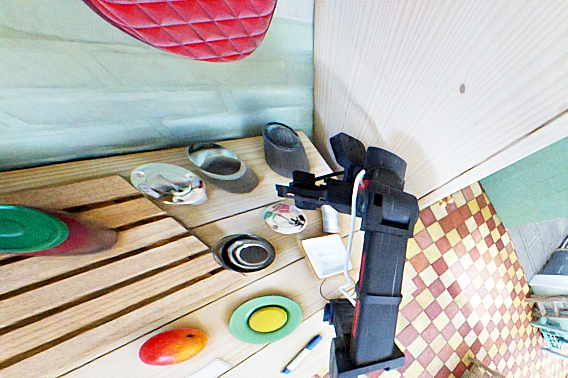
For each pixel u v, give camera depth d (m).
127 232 0.340
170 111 0.326
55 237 0.257
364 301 0.235
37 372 0.292
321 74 0.371
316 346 0.546
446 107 0.250
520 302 2.780
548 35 0.156
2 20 0.182
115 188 0.332
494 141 0.237
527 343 2.932
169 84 0.291
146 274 0.367
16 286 0.282
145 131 0.338
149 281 0.355
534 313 2.986
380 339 0.254
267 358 0.479
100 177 0.336
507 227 2.442
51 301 0.298
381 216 0.233
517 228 2.710
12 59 0.205
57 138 0.287
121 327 0.337
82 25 0.206
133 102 0.290
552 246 3.553
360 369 0.237
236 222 0.443
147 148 0.369
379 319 0.250
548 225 3.425
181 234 0.393
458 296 1.946
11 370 0.280
